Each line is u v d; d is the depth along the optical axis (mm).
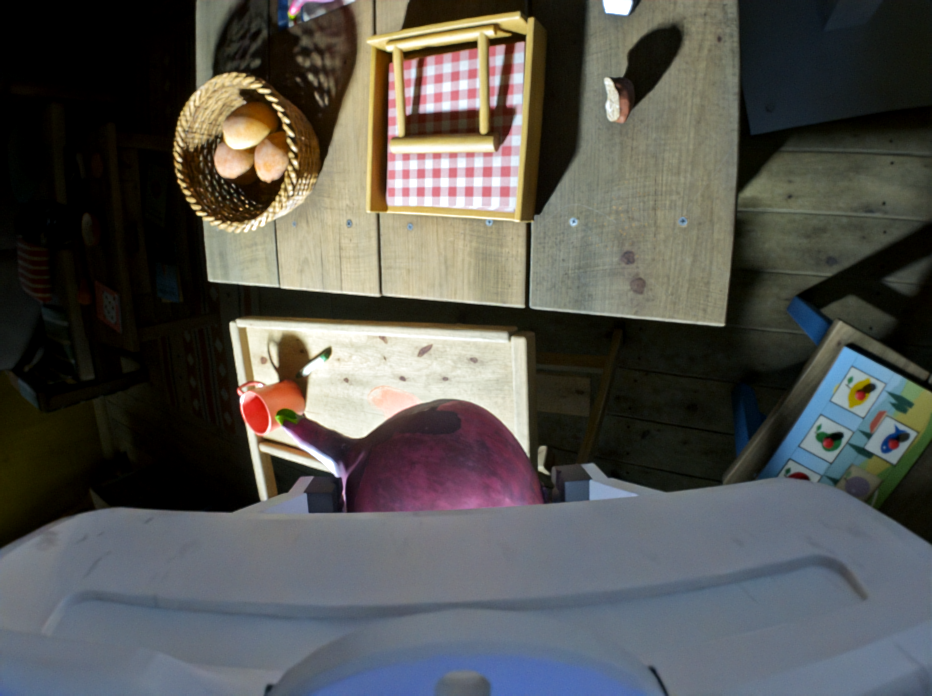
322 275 650
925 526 541
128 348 1735
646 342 1156
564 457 1334
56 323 2268
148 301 1798
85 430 3017
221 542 93
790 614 62
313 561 87
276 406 680
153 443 2799
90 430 3050
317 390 712
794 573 73
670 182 404
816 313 753
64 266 2166
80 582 74
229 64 677
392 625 52
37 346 2504
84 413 3004
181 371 2385
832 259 902
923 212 781
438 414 151
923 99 727
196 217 2052
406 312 1531
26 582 69
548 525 98
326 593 77
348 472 159
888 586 59
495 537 94
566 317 1255
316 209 633
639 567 79
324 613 73
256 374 788
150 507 2331
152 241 2109
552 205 465
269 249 699
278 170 591
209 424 2344
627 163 420
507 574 81
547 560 84
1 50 2111
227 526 101
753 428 807
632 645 62
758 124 920
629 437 1223
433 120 485
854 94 802
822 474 612
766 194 950
